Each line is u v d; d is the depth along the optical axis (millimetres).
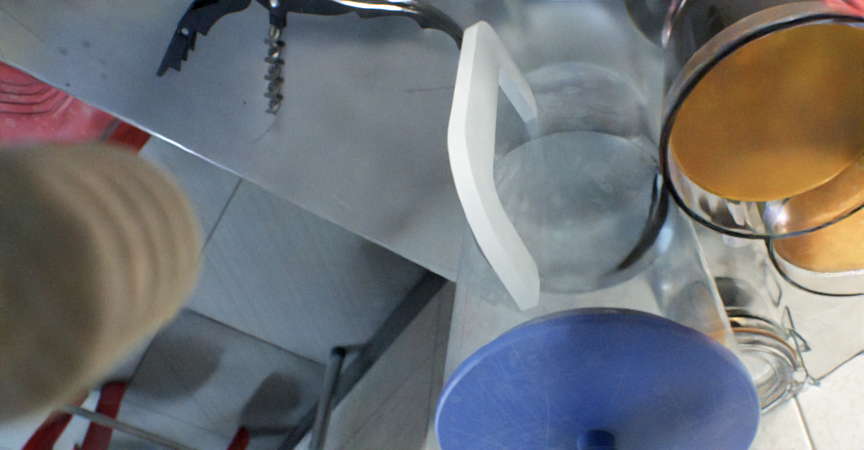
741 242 432
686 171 275
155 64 390
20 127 773
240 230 1446
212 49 384
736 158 270
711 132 264
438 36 375
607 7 363
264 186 441
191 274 74
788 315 479
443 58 383
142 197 63
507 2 363
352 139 417
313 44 380
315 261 1494
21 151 55
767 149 268
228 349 1679
